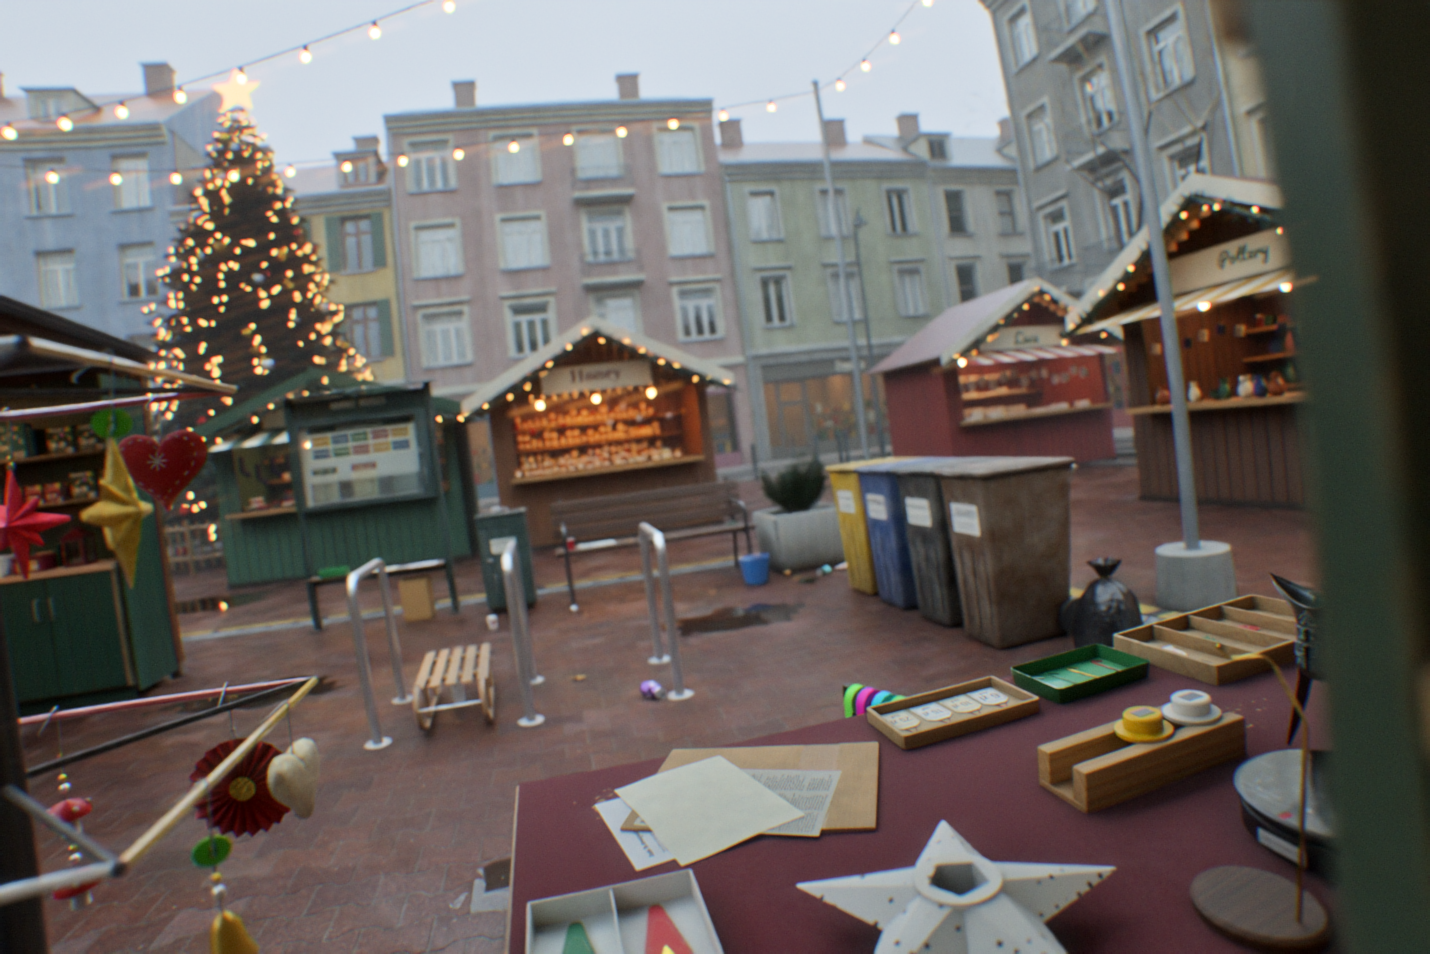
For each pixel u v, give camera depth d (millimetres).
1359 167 113
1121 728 750
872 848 689
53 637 4131
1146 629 1132
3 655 510
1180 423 3729
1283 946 465
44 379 4562
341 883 2057
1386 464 115
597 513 6548
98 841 2438
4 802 501
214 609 7618
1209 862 573
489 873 2073
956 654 3598
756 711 3214
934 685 3222
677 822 782
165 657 4581
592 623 5304
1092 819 671
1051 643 3520
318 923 1860
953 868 551
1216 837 604
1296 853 539
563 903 618
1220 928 491
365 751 3145
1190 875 561
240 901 1990
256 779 712
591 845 759
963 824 706
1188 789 689
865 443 7866
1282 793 583
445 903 1926
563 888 679
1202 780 701
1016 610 3538
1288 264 127
